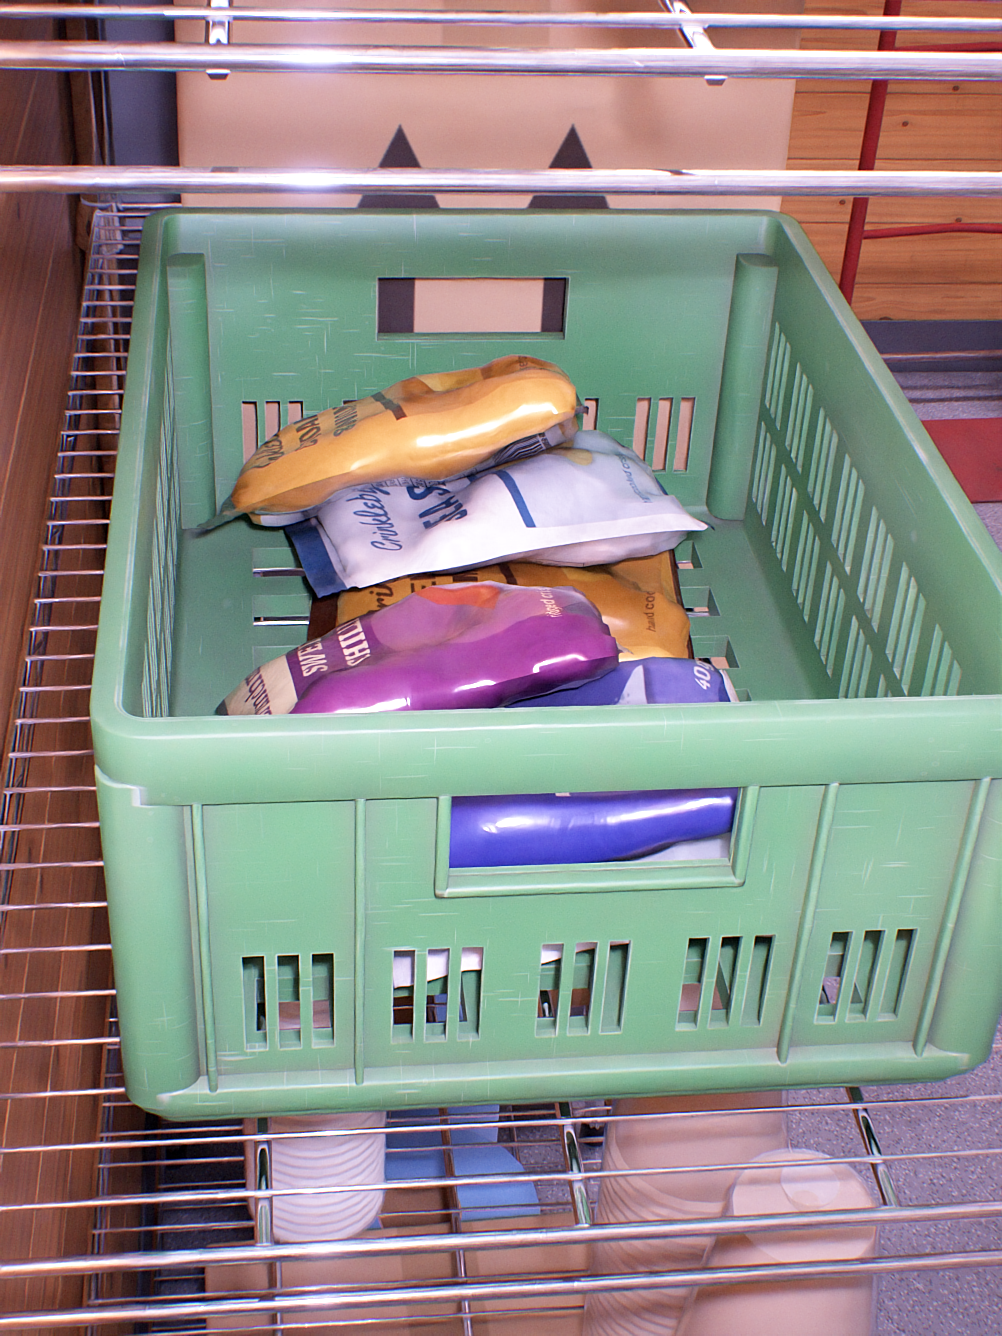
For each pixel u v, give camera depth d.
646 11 0.880
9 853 0.797
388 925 0.604
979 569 0.644
